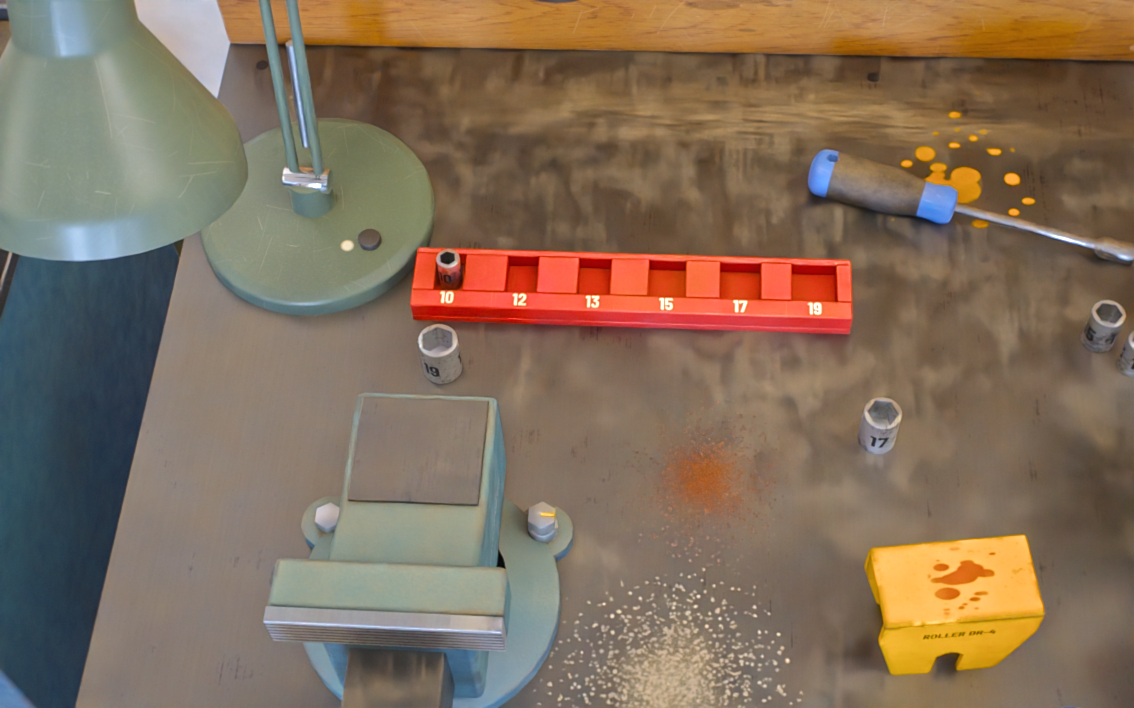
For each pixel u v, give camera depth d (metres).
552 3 1.202
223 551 1.032
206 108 0.751
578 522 1.031
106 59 0.709
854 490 1.034
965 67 1.219
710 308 1.090
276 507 1.047
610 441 1.062
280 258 1.129
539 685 0.975
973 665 0.962
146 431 1.082
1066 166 1.165
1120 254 1.106
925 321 1.100
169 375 1.105
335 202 1.150
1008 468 1.038
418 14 1.222
